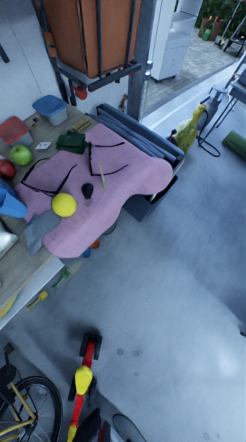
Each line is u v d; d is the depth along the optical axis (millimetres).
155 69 1725
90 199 393
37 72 416
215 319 960
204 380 818
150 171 461
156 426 728
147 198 800
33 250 330
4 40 296
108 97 751
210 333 929
